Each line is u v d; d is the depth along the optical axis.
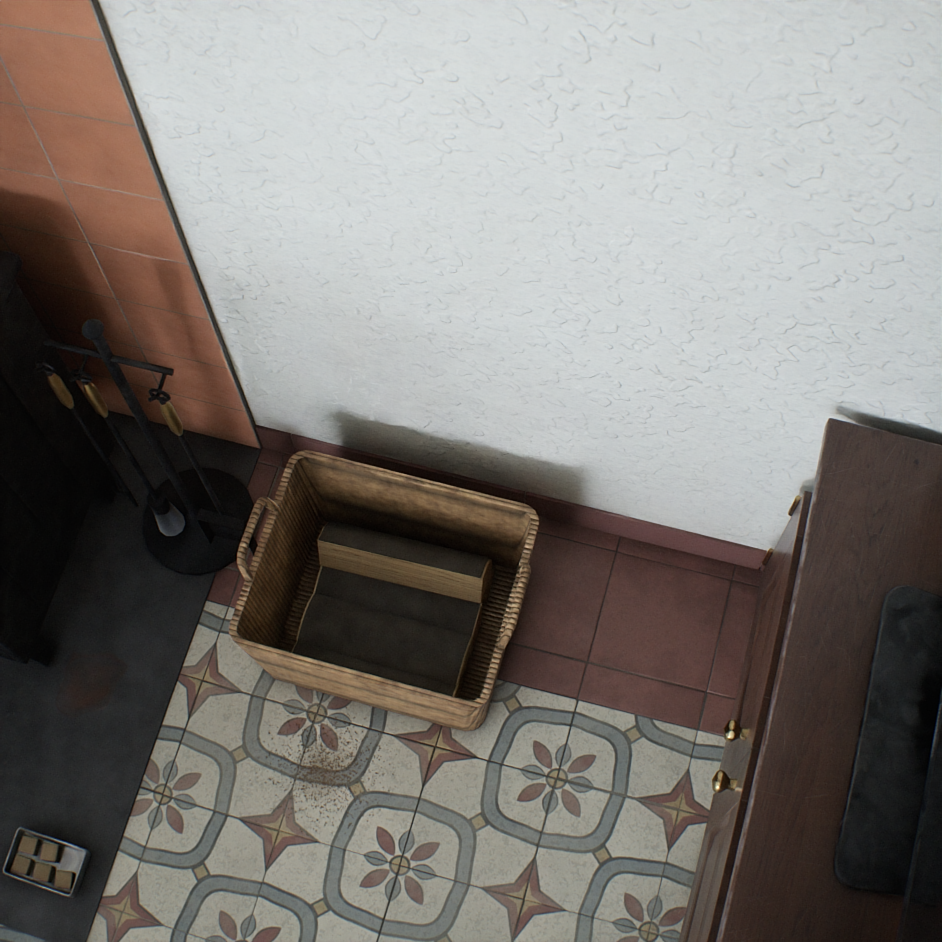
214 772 2.142
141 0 1.336
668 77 1.236
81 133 1.579
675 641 2.213
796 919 1.439
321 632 2.153
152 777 2.141
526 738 2.154
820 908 1.443
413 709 2.084
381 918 2.042
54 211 1.778
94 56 1.427
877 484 1.649
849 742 1.519
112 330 2.083
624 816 2.098
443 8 1.234
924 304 1.444
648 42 1.200
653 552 2.278
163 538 2.292
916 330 1.494
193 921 2.045
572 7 1.186
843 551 1.615
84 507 2.162
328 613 2.164
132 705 2.186
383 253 1.674
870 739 1.506
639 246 1.505
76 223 1.792
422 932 2.032
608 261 1.551
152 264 1.843
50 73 1.478
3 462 1.830
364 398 2.085
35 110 1.558
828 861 1.464
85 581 2.277
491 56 1.279
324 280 1.779
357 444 2.260
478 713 1.998
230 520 2.147
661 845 2.077
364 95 1.390
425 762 2.142
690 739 2.145
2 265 1.691
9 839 2.097
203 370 2.127
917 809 1.470
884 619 1.564
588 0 1.172
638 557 2.276
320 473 2.144
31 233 1.855
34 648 2.143
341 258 1.714
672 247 1.489
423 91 1.357
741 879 1.460
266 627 2.133
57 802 2.121
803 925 1.436
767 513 2.057
